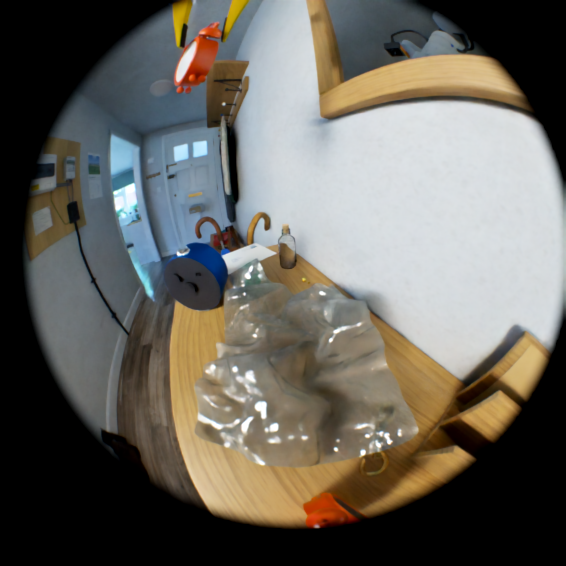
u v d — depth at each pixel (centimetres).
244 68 45.3
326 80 14.7
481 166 5.9
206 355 16.6
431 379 10.4
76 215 31.1
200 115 160.4
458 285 10.6
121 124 67.5
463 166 7.7
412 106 9.3
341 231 26.7
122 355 57.0
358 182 20.5
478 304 8.2
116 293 81.9
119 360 50.1
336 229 27.7
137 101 54.8
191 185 218.5
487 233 7.1
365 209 20.9
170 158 180.5
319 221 31.8
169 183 196.2
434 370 11.3
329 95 15.8
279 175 43.1
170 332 95.8
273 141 41.0
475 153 5.9
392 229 17.7
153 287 148.7
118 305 79.9
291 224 43.9
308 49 15.0
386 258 19.5
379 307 22.1
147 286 149.1
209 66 6.3
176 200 213.6
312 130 25.2
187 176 209.5
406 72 6.1
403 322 18.1
